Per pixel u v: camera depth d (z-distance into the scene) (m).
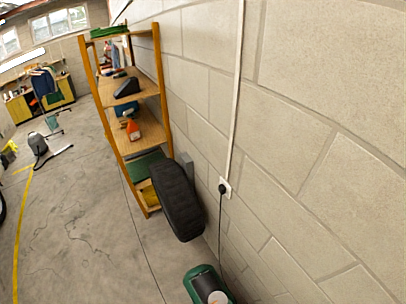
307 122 0.318
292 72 0.304
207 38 0.502
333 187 0.302
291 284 0.523
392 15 0.108
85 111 3.975
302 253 0.436
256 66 0.383
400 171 0.173
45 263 1.216
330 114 0.265
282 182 0.441
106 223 1.699
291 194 0.423
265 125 0.431
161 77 1.018
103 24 4.114
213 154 0.770
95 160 2.503
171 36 0.729
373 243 0.229
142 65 1.491
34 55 3.365
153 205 1.780
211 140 0.741
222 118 0.603
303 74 0.285
